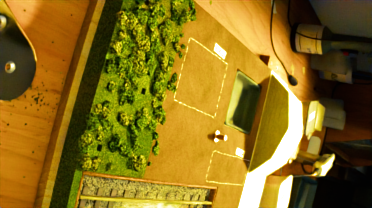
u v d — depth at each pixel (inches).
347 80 44.04
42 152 15.07
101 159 15.74
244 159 27.63
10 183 13.93
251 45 29.11
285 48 35.19
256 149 28.78
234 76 24.34
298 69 39.18
